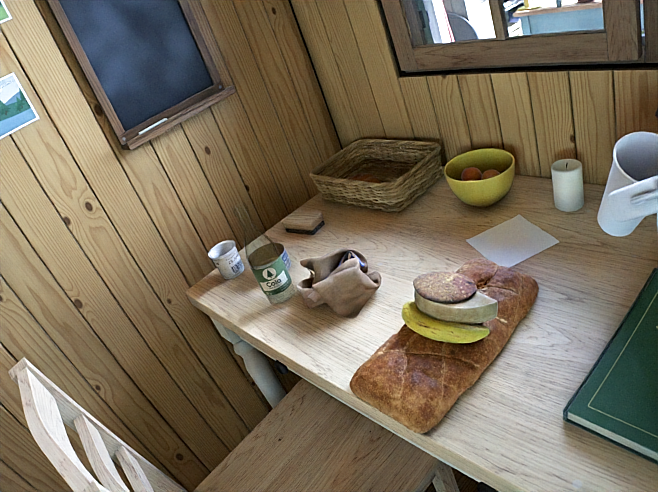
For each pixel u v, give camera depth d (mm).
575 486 464
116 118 995
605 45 750
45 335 993
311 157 1399
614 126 825
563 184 845
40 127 906
